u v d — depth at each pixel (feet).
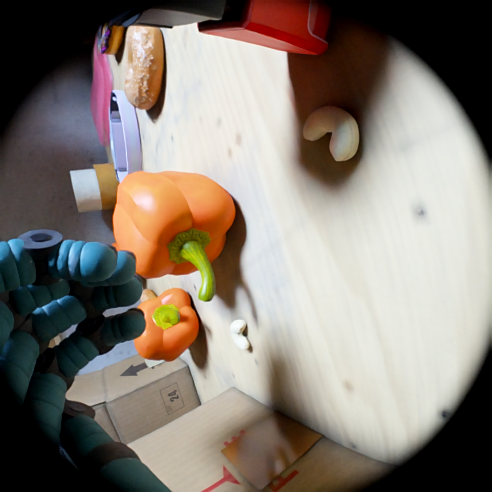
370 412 0.349
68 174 1.806
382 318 0.305
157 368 1.270
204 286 0.462
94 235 1.860
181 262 0.507
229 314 0.684
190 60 0.536
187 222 0.450
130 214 0.447
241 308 0.617
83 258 0.204
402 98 0.222
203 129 0.563
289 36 0.223
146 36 0.591
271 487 0.362
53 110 1.778
